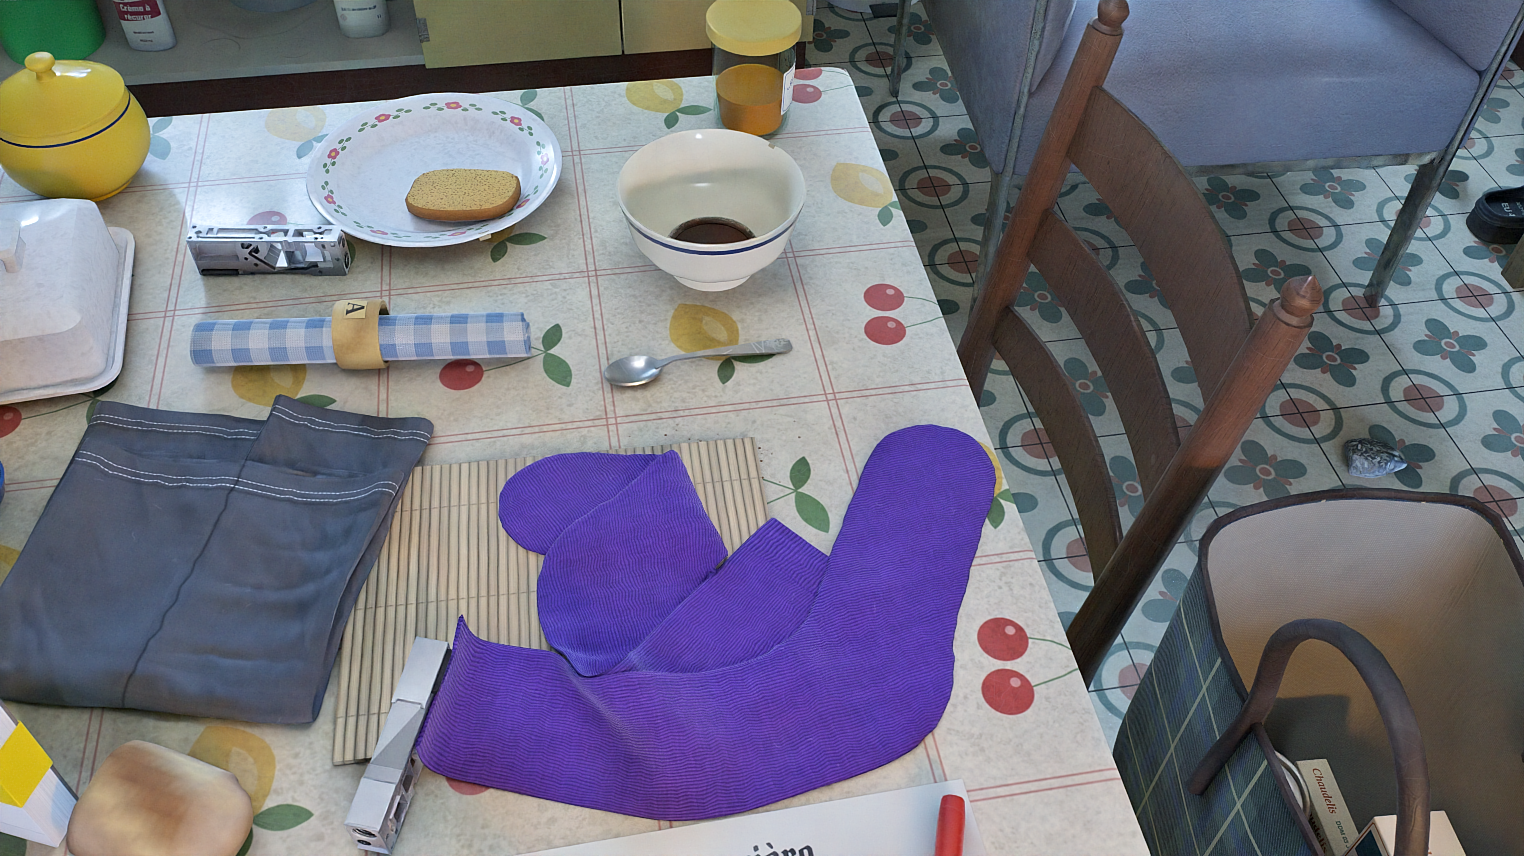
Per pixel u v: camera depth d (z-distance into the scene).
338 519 0.799
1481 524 0.828
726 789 0.696
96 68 0.988
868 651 0.758
